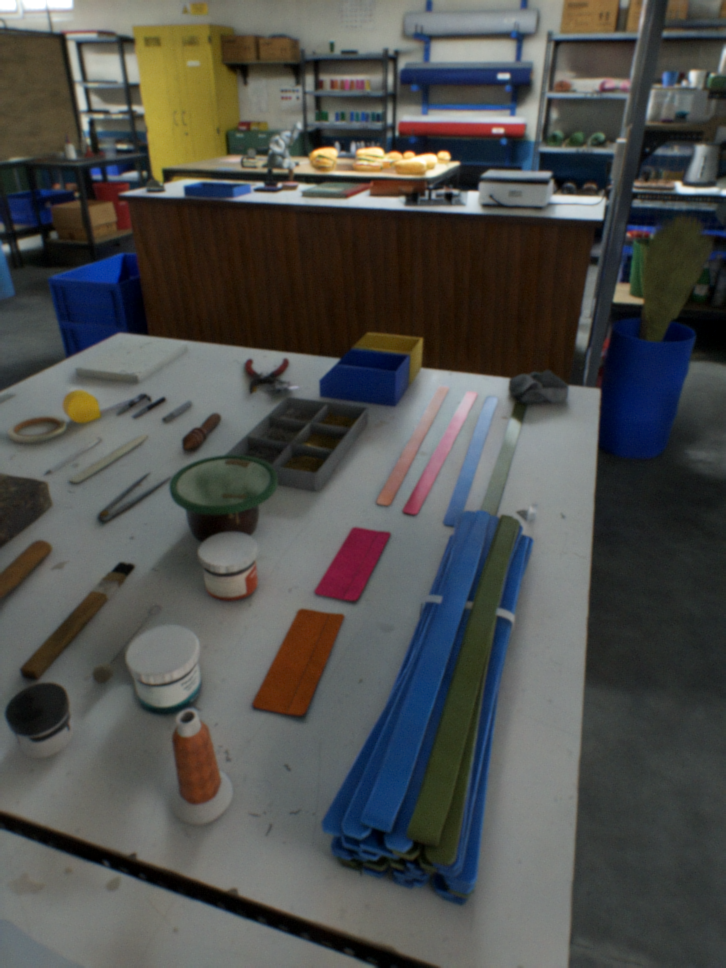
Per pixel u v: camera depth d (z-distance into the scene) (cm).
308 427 122.9
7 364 370.5
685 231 225.1
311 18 611.9
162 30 612.1
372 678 74.4
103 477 112.4
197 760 57.0
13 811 60.7
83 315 325.6
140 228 298.0
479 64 571.1
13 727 63.0
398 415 133.7
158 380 149.4
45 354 384.4
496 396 142.0
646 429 269.5
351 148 643.0
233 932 52.0
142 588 87.6
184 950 51.0
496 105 597.1
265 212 276.8
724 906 126.2
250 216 279.6
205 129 643.5
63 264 577.5
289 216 274.4
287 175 419.0
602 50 557.1
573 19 513.1
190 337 317.5
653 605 199.4
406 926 52.4
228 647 78.4
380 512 103.3
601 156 593.8
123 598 85.9
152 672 66.7
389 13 591.2
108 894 54.5
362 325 287.6
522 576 84.7
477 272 262.0
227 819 60.1
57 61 567.3
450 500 105.8
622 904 126.5
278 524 100.4
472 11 556.5
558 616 83.1
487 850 57.7
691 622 193.1
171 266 302.4
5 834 58.8
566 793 62.3
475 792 58.1
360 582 88.1
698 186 367.5
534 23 543.8
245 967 50.0
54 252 618.8
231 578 83.1
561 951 50.9
